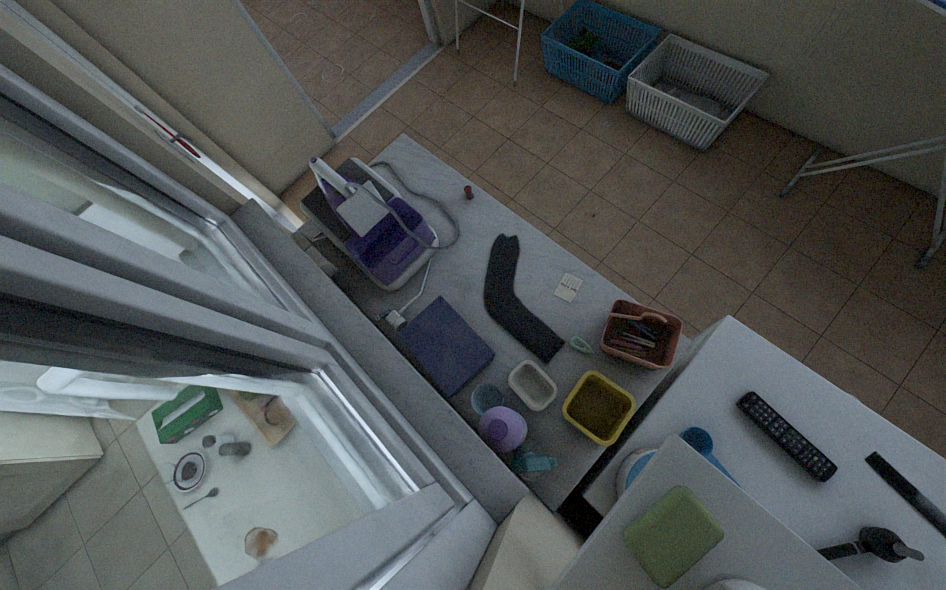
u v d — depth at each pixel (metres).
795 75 1.770
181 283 0.418
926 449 0.744
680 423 0.831
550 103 2.301
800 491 0.753
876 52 1.513
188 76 1.706
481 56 2.545
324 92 2.679
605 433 0.834
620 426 0.768
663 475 0.387
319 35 2.924
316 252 0.952
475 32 2.639
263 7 3.189
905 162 1.716
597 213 1.984
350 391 0.609
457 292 1.021
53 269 0.290
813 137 1.915
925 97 1.508
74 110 0.616
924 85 1.485
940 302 1.574
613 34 2.236
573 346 0.912
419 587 0.302
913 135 1.624
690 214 1.896
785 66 1.772
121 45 1.494
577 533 0.847
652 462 0.394
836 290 1.657
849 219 1.757
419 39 2.712
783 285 1.702
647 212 1.939
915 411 1.457
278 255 0.852
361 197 0.844
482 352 0.889
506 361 0.932
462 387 0.906
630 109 2.134
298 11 3.084
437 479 0.592
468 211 1.107
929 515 0.706
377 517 0.363
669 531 0.348
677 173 1.989
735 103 2.015
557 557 0.538
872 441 0.762
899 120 1.620
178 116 1.708
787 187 1.837
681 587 0.353
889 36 1.453
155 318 0.359
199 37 1.651
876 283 1.641
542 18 2.578
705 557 0.358
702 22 1.886
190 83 1.727
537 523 0.614
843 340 1.584
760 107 1.991
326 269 0.961
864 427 0.773
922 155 1.653
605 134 2.153
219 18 1.660
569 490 0.812
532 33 2.542
